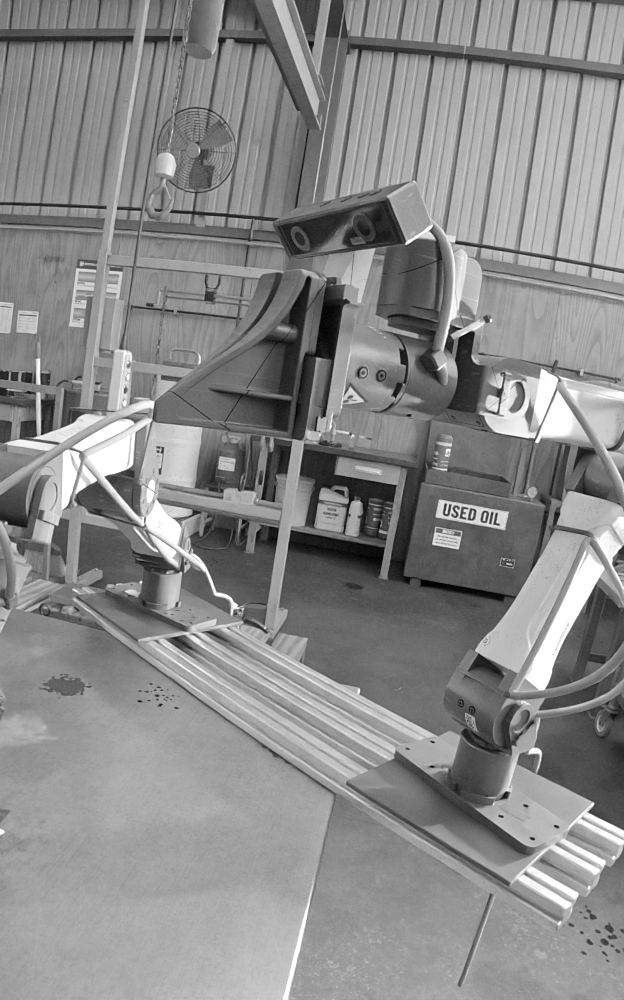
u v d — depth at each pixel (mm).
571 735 2738
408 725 809
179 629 992
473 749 627
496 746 617
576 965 1458
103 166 5488
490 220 5012
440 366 426
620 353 4838
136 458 724
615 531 620
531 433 508
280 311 372
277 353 392
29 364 5711
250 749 757
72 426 644
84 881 503
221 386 378
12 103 5502
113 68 5290
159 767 689
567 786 2315
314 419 387
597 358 4878
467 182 4987
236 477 5256
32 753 669
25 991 391
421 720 2721
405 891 1680
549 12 4614
